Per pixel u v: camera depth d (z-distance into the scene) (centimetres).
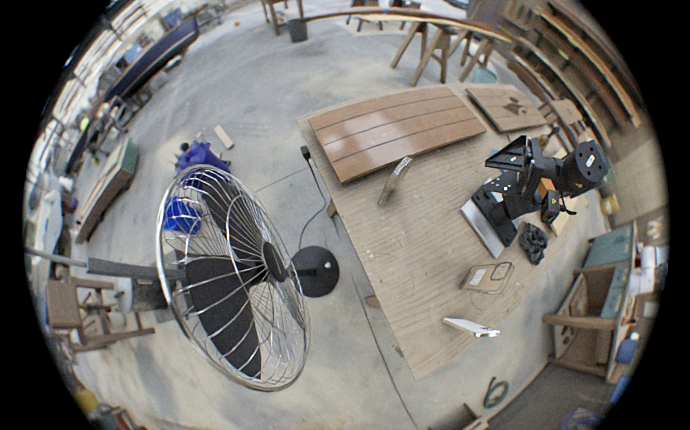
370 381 95.5
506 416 64.6
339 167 44.3
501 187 28.1
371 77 158.7
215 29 277.1
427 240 43.6
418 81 158.6
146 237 120.1
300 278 109.9
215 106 156.3
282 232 120.1
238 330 18.8
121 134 174.6
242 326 20.3
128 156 123.9
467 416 80.4
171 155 142.2
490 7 130.7
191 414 77.0
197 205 126.3
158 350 93.2
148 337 95.5
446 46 109.2
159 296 66.6
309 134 51.6
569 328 77.3
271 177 130.1
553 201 17.4
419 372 35.5
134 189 135.0
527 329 96.7
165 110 168.4
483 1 129.8
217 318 15.6
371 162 44.6
